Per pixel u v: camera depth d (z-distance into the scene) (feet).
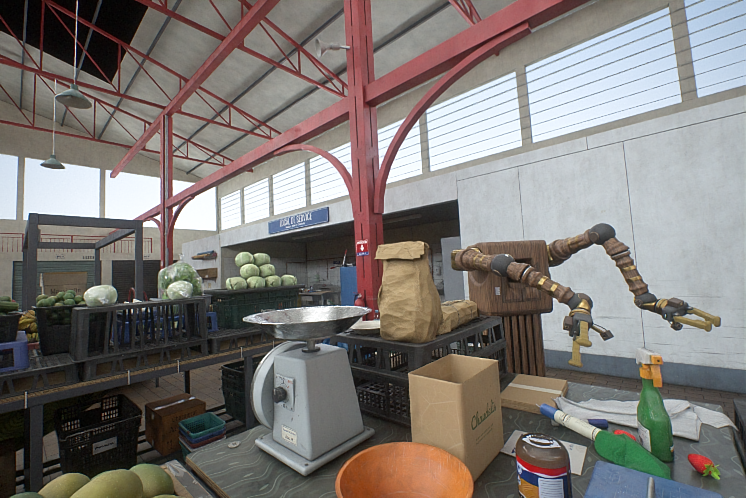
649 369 2.341
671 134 11.122
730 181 10.161
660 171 11.304
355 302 15.090
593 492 1.623
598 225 4.468
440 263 29.695
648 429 2.271
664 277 11.187
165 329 6.012
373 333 3.527
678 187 10.984
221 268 34.801
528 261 5.228
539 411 3.043
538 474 1.717
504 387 3.767
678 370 10.860
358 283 15.735
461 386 2.106
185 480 2.296
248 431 3.001
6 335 4.897
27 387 4.921
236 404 9.060
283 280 8.864
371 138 16.058
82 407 8.038
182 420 7.303
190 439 6.622
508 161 14.818
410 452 2.106
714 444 2.384
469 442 2.124
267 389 2.665
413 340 2.984
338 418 2.580
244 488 2.187
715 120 10.403
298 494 2.102
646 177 11.558
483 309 5.188
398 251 3.168
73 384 4.984
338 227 30.566
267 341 7.465
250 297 8.024
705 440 2.443
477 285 5.383
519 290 5.052
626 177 11.944
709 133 10.494
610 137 12.276
